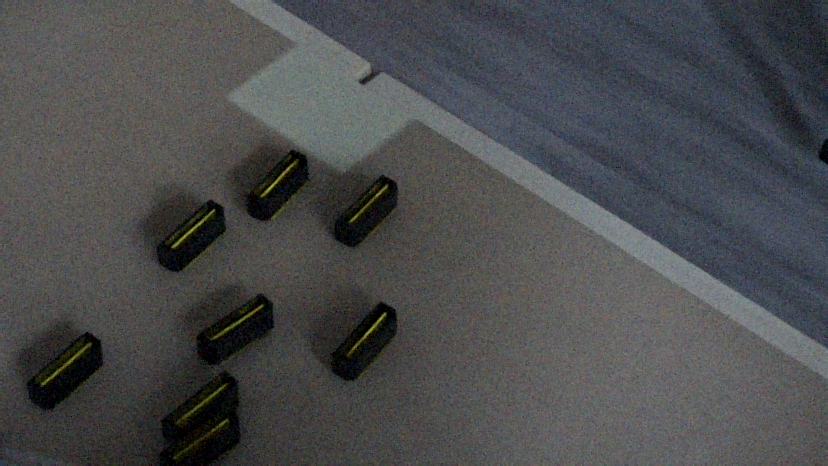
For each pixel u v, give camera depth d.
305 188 0.481
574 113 1.631
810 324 1.471
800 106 1.639
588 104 1.639
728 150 1.602
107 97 0.503
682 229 1.539
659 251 0.468
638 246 0.469
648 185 1.573
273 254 0.466
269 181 0.475
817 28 1.710
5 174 0.484
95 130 0.495
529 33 1.701
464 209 0.476
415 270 0.462
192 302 0.455
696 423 0.431
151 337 0.447
